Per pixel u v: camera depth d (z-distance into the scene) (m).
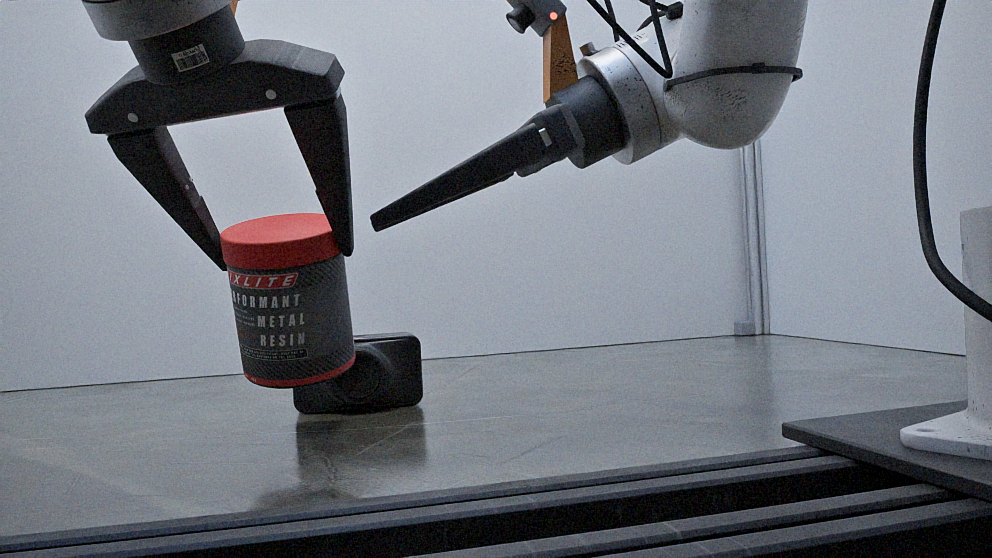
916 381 0.613
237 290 0.510
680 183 1.034
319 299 0.511
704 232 1.042
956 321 0.743
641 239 1.021
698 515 0.260
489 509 0.244
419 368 0.630
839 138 0.889
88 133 0.869
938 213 0.757
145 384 0.854
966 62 0.714
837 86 0.887
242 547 0.226
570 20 1.000
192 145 0.895
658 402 0.588
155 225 0.885
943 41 0.738
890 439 0.276
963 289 0.245
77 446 0.532
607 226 1.010
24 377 0.853
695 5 0.477
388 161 0.946
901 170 0.801
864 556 0.205
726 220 1.049
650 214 1.024
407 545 0.237
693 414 0.536
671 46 0.521
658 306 1.026
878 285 0.842
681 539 0.212
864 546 0.205
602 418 0.540
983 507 0.217
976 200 0.713
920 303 0.786
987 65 0.692
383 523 0.237
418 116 0.955
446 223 0.962
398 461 0.447
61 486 0.424
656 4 0.543
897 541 0.207
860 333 0.873
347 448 0.487
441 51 0.962
